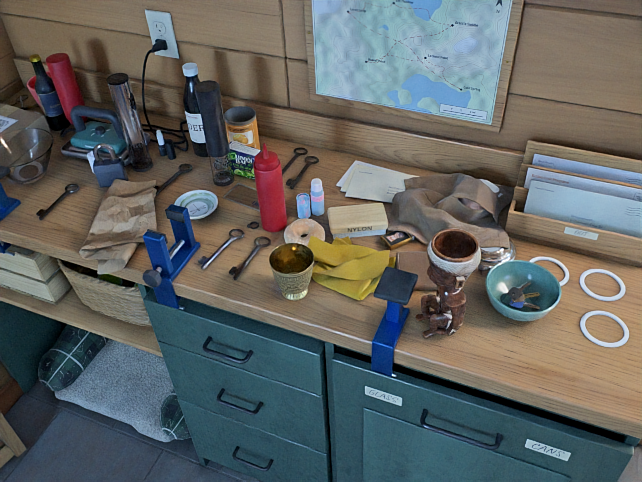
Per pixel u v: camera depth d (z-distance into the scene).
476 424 1.162
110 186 1.429
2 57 1.745
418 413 1.214
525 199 1.262
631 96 1.181
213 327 1.308
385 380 1.186
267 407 1.447
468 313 1.139
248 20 1.405
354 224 1.277
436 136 1.399
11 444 1.875
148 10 1.492
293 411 1.410
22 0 1.638
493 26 1.181
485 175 1.403
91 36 1.625
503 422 1.125
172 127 1.641
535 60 1.209
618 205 1.189
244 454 1.675
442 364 1.063
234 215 1.369
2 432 1.828
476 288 1.182
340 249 1.266
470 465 1.255
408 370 1.870
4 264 1.626
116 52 1.627
